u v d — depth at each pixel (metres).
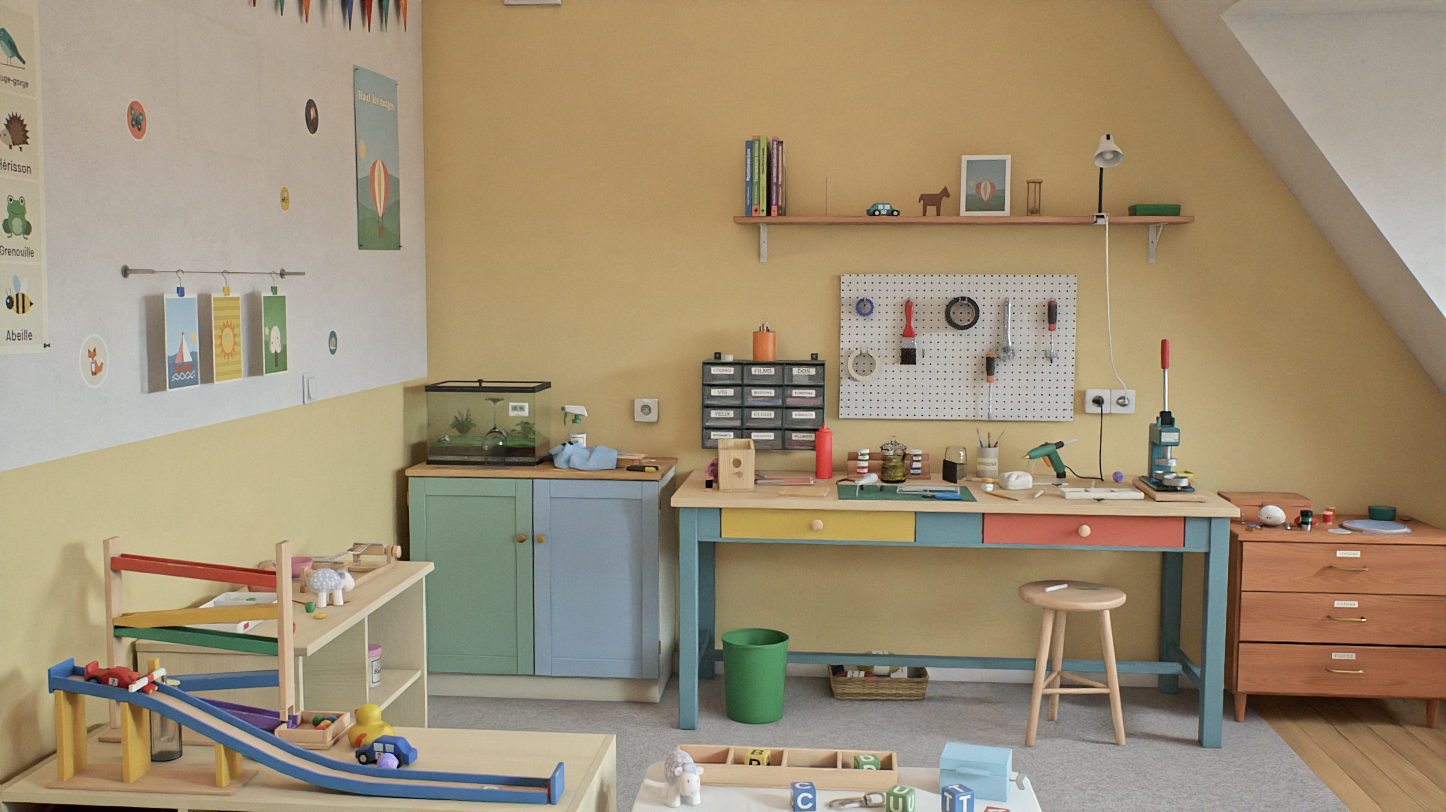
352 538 4.202
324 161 3.942
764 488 4.407
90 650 2.751
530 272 4.859
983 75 4.649
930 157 4.691
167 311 2.934
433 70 4.825
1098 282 4.676
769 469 4.843
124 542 2.876
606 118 4.783
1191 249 4.637
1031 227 4.681
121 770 2.467
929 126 4.682
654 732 4.275
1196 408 4.684
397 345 4.599
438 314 4.904
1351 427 4.641
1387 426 4.630
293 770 2.372
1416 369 4.604
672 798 2.412
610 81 4.770
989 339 4.705
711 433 4.697
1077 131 4.637
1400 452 4.634
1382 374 4.616
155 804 2.361
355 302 4.204
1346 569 4.244
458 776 2.415
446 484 4.525
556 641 4.545
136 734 2.422
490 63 4.804
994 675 4.822
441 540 4.551
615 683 4.585
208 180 3.232
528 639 4.548
